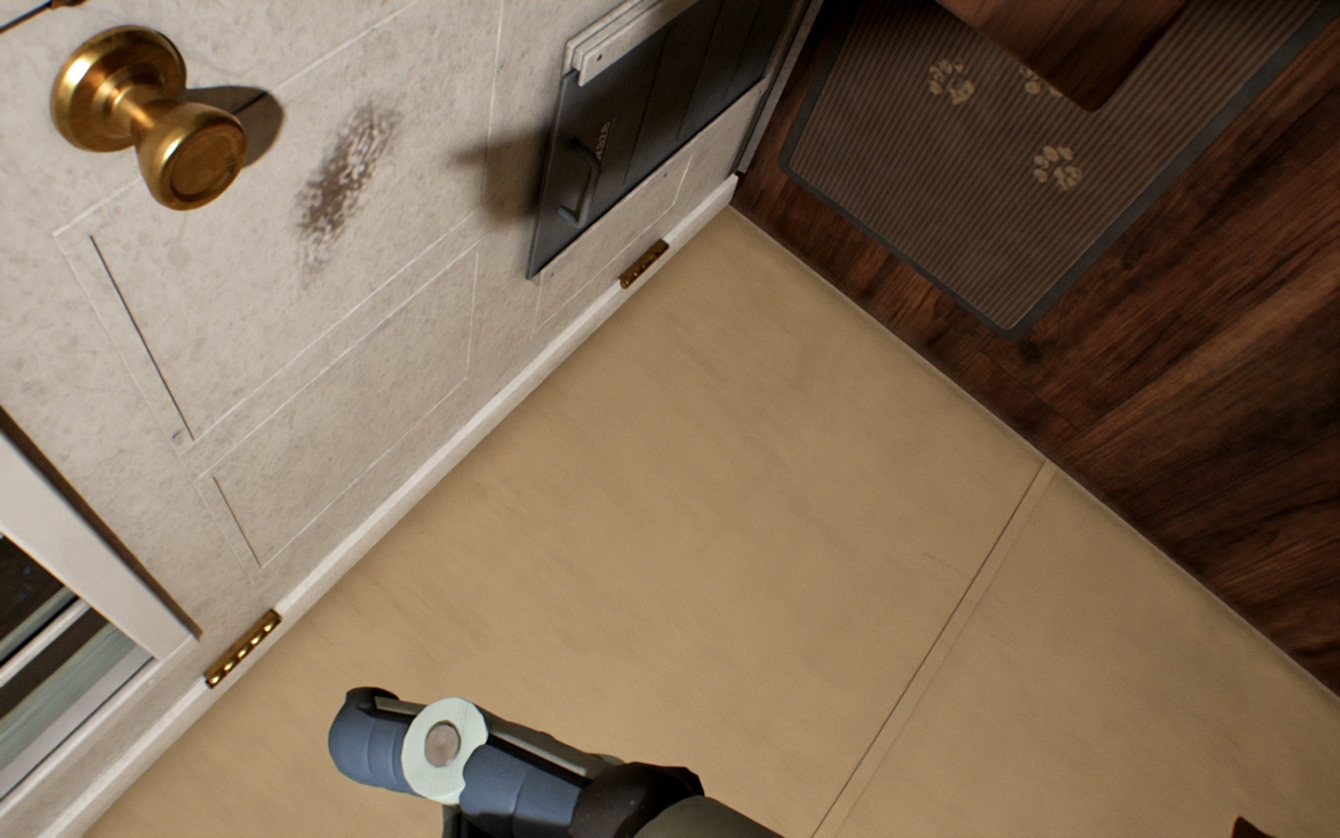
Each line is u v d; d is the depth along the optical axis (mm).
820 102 1349
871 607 1369
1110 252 1221
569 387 1410
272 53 495
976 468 1512
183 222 527
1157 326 1250
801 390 1499
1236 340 1186
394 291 818
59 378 525
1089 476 1518
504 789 123
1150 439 1386
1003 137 1201
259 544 942
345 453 975
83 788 971
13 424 516
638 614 1289
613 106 897
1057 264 1280
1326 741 1444
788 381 1501
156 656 877
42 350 498
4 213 417
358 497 1100
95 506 643
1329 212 1007
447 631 1222
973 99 1191
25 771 830
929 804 1264
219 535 848
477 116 730
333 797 1108
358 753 137
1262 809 1369
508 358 1226
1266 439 1255
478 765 126
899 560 1411
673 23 878
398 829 1109
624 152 1010
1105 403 1396
